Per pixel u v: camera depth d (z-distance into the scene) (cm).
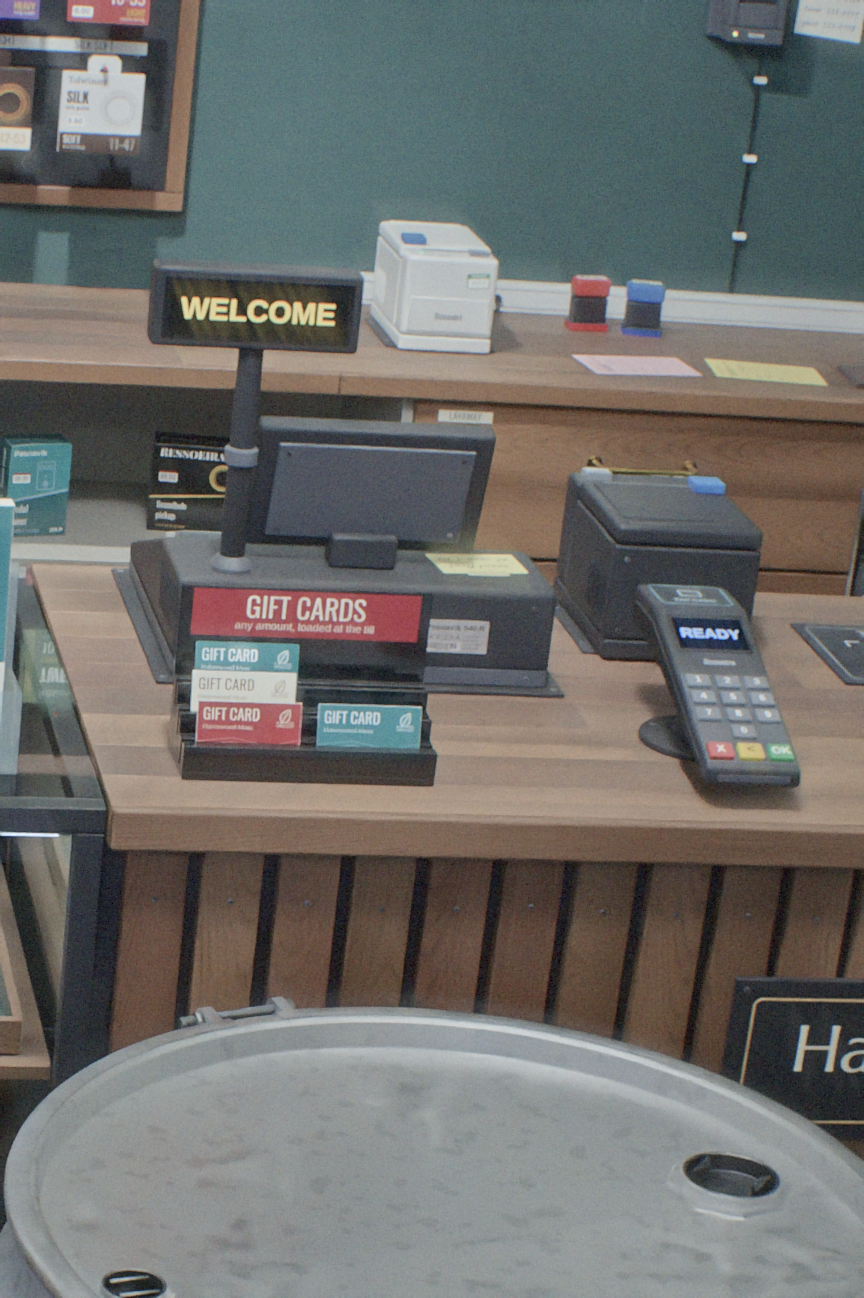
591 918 277.5
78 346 425.0
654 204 460.6
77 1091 239.9
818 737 295.6
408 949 278.7
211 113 448.7
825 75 455.8
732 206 461.9
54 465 436.9
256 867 272.2
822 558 441.4
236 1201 231.6
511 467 431.5
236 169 452.2
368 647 279.4
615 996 280.7
